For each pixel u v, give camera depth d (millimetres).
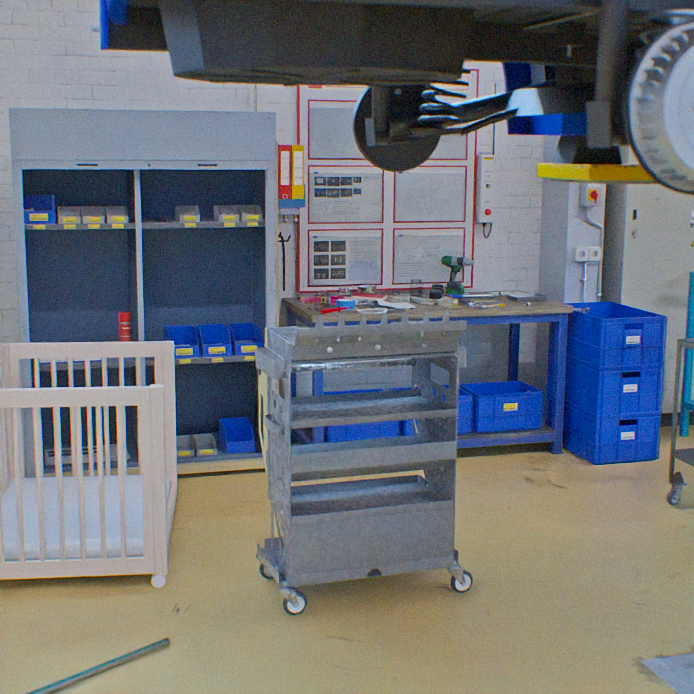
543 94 2622
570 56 2754
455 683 3514
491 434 6030
